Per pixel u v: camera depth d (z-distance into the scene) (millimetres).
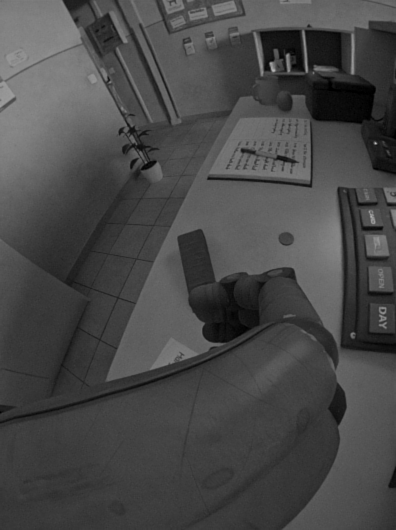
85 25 1331
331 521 86
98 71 1215
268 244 309
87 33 1444
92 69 1158
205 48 1581
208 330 110
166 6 1148
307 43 1194
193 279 296
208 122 2325
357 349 192
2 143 786
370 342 182
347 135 402
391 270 202
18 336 826
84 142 1358
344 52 1044
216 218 366
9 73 616
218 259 320
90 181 1511
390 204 241
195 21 1291
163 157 2096
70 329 1216
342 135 406
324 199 322
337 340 211
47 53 765
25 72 708
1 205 892
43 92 897
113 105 1497
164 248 363
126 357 277
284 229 314
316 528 86
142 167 1794
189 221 380
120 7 1149
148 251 1420
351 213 275
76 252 1507
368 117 387
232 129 536
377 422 142
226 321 102
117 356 281
